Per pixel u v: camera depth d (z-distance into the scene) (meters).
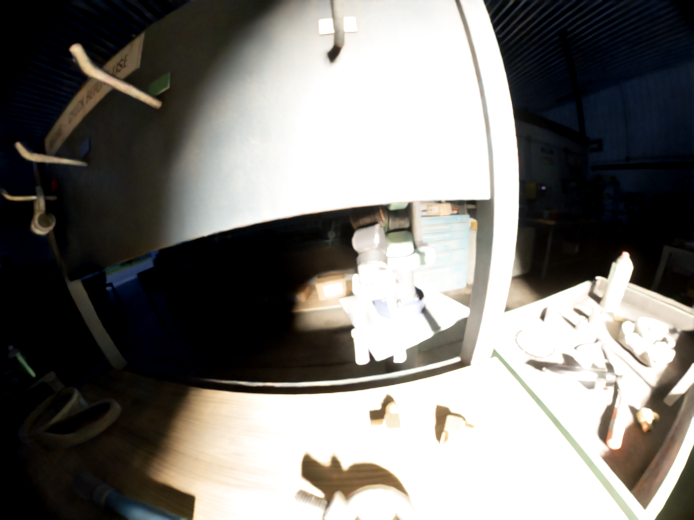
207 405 0.195
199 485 0.085
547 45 1.679
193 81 0.102
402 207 0.465
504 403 0.175
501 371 0.225
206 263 1.493
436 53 0.122
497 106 0.138
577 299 0.418
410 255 0.495
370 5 0.095
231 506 0.077
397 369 0.618
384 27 0.108
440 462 0.130
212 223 0.161
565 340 0.302
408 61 0.126
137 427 0.114
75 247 0.119
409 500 0.094
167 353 1.311
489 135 0.154
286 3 0.083
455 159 0.166
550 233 1.865
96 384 0.140
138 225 0.143
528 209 2.416
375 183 0.168
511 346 0.347
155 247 0.156
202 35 0.079
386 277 0.228
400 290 0.523
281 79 0.122
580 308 0.382
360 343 0.219
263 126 0.137
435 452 0.142
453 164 0.167
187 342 1.536
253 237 2.177
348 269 2.451
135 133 0.103
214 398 0.210
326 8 0.093
